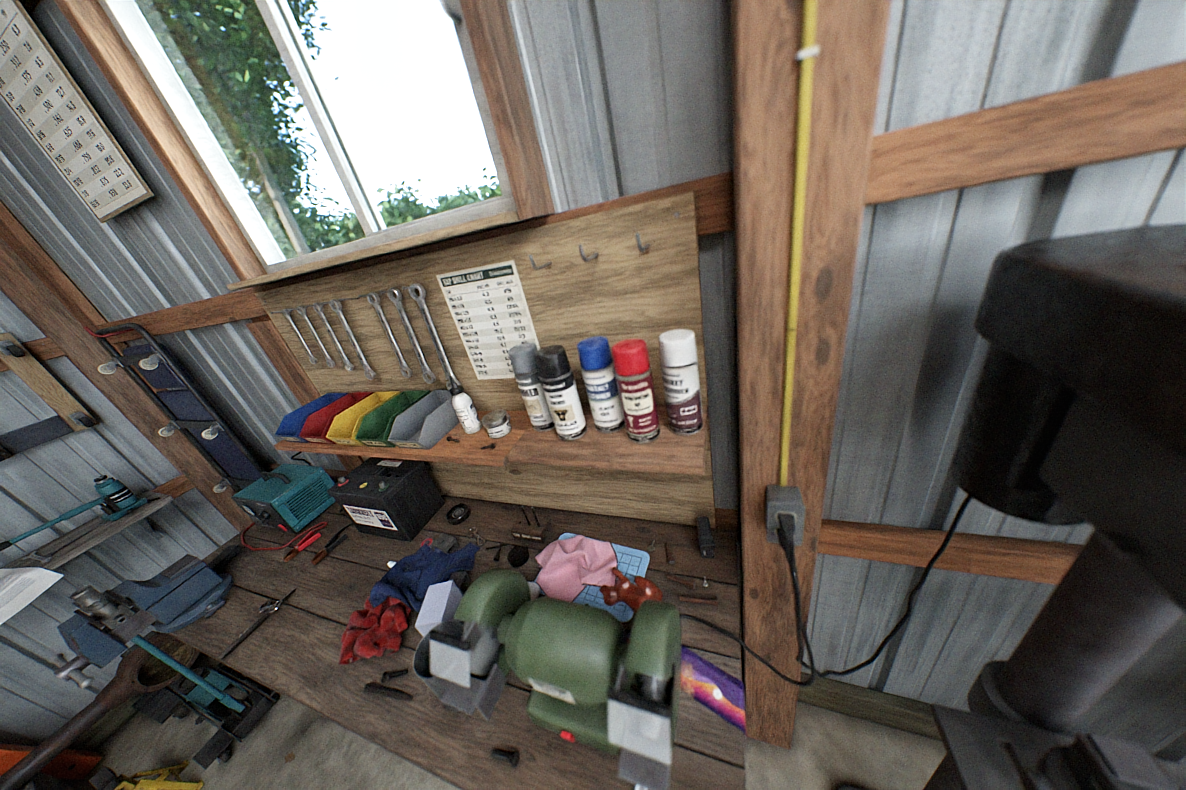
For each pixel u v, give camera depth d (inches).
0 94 38.22
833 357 19.58
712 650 26.69
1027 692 19.11
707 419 27.86
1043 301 14.20
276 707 62.09
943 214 20.37
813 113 14.95
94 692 62.76
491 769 23.28
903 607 36.79
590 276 26.75
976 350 23.66
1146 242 14.01
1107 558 14.61
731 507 36.67
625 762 18.09
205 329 52.15
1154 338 10.54
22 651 56.65
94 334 50.94
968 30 16.79
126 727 64.37
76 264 54.70
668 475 34.37
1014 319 15.66
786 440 22.77
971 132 17.38
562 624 22.09
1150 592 13.85
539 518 40.46
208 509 77.01
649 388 24.35
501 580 25.02
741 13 14.17
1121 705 33.42
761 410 22.57
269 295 40.12
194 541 74.87
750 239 18.01
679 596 30.40
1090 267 13.01
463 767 23.66
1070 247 15.24
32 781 49.93
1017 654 19.46
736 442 32.60
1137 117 15.60
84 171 40.17
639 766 17.85
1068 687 17.44
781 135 15.63
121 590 36.64
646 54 20.97
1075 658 16.67
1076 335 12.90
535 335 31.08
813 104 14.81
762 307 19.46
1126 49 15.68
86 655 33.56
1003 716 20.17
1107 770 15.24
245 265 37.80
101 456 64.14
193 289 47.99
